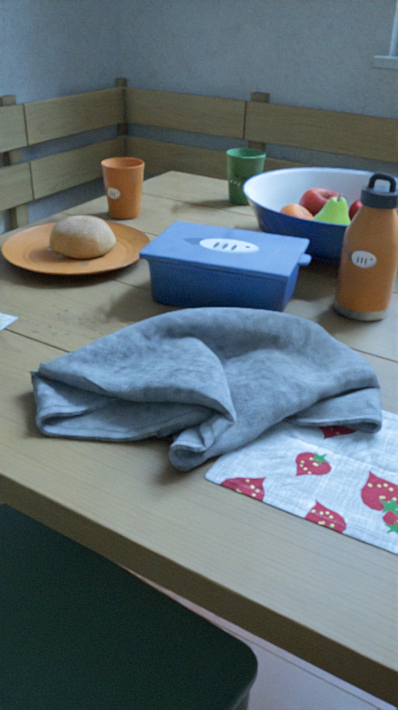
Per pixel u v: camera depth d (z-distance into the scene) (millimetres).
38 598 732
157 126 1782
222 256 717
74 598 734
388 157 1488
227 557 423
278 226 836
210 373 541
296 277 776
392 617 384
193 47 1675
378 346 683
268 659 1158
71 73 1659
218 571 412
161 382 536
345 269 718
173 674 654
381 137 1476
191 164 1779
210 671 659
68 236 844
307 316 742
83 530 460
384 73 1457
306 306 765
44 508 476
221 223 1028
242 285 703
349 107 1533
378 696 370
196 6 1620
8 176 1508
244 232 790
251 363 593
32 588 744
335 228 783
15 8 1440
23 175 1550
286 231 831
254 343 617
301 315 743
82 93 1659
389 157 1487
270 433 542
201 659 670
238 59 1625
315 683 1118
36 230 930
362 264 698
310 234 808
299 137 1580
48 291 782
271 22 1540
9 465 497
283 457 514
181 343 605
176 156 1793
